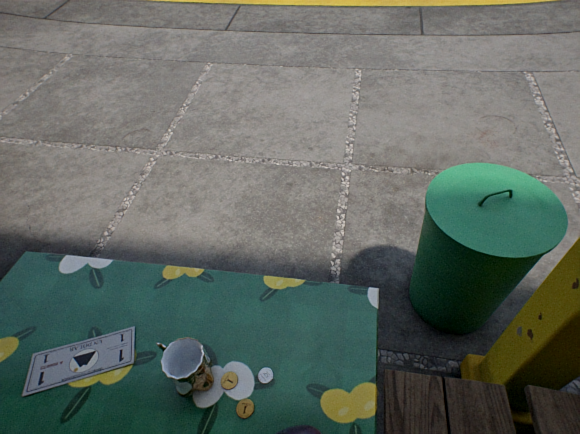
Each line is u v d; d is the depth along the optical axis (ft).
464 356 4.505
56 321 2.308
